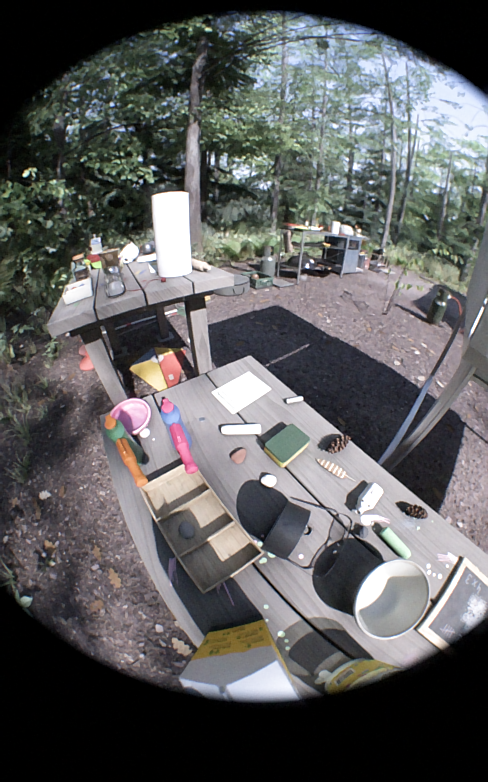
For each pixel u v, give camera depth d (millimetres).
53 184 1355
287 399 589
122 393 772
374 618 152
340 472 420
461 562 185
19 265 1875
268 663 54
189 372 1371
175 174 4854
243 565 262
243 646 90
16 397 834
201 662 59
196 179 2971
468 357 269
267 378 679
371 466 433
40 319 1704
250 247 4304
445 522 282
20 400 885
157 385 1253
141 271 743
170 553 267
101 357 647
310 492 394
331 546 292
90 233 3234
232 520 333
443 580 174
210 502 360
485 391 1283
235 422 535
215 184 5246
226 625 161
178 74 1621
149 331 1772
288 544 242
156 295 558
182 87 2045
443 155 8438
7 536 283
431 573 197
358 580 228
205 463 436
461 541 230
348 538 302
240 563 265
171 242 584
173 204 516
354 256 3744
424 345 1852
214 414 552
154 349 1550
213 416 546
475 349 248
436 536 262
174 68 1205
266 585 235
